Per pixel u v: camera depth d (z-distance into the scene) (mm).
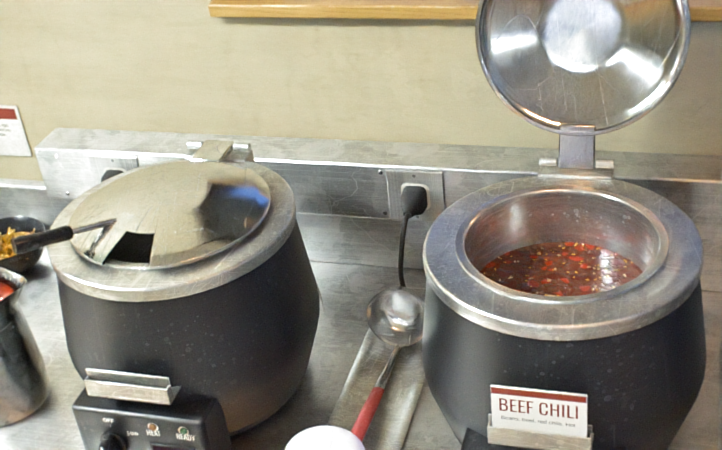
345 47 1539
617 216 1269
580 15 1288
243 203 1306
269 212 1321
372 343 1519
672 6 1239
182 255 1233
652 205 1247
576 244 1319
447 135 1572
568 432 1109
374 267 1684
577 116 1312
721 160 1454
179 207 1288
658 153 1487
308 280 1367
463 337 1152
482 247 1283
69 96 1720
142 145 1666
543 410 1102
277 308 1296
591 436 1104
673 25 1246
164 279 1219
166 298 1215
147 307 1225
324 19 1523
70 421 1447
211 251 1239
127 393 1256
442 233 1242
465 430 1212
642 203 1253
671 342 1128
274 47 1570
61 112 1742
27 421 1456
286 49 1566
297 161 1574
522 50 1313
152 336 1241
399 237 1641
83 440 1327
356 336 1541
